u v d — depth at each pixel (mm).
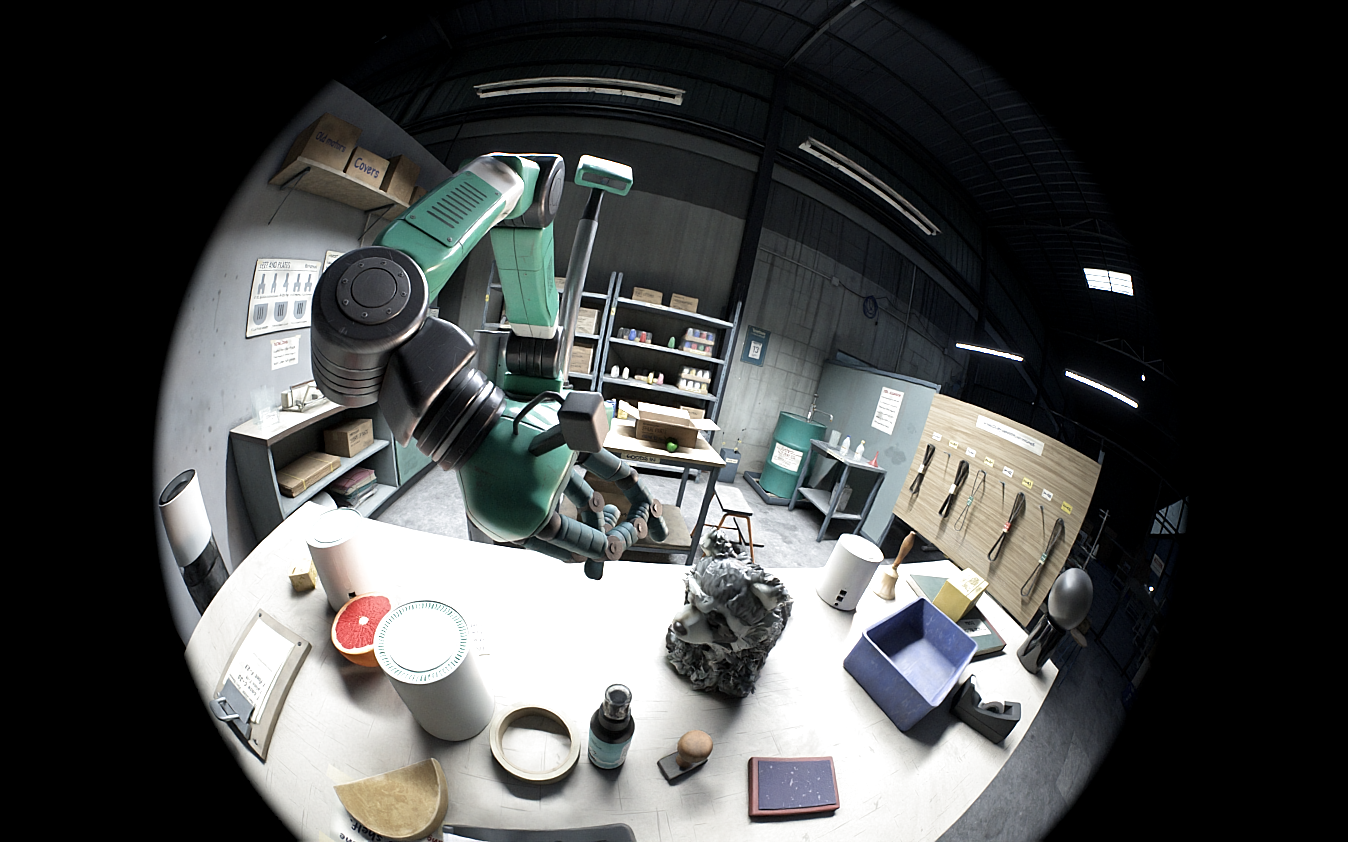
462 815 132
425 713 177
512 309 461
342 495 1373
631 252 2871
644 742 274
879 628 423
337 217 745
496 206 169
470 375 148
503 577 459
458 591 398
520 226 290
